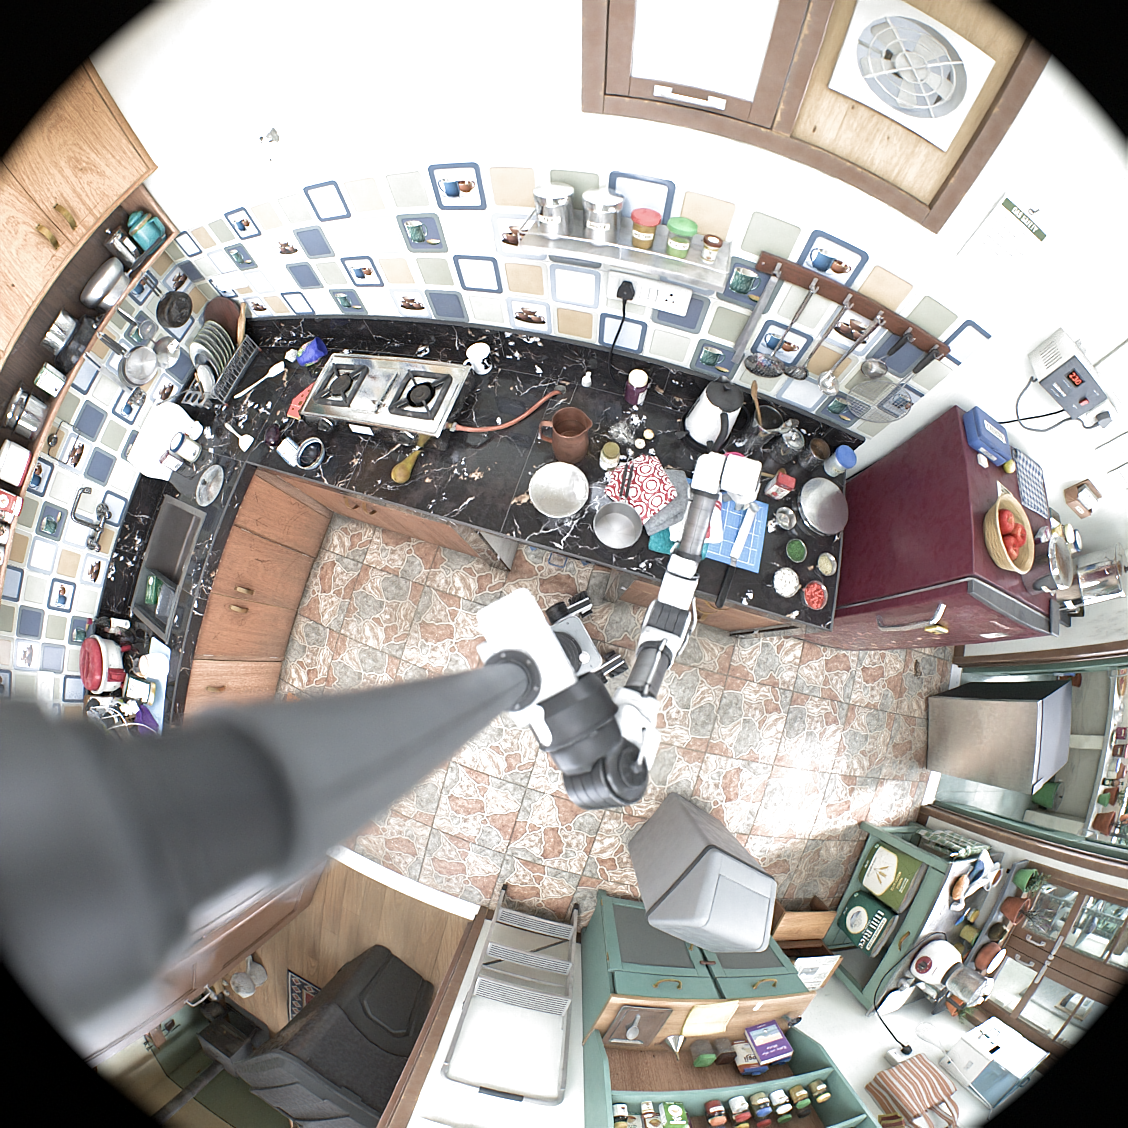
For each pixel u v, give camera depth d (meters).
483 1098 0.426
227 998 1.112
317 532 1.914
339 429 1.230
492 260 0.915
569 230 0.698
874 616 1.037
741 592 1.138
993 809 1.497
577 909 1.510
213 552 1.207
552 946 1.356
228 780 0.051
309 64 0.274
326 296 1.145
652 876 1.225
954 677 1.756
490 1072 0.546
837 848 1.569
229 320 1.205
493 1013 0.842
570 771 0.522
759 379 1.080
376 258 0.945
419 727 0.142
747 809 1.660
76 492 0.791
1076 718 1.369
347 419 1.173
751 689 1.801
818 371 0.944
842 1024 0.691
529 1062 0.625
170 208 0.575
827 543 1.170
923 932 0.785
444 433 1.178
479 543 1.439
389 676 1.829
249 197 0.644
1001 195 0.223
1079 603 0.761
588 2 0.209
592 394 1.293
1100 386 0.307
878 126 0.276
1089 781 0.977
